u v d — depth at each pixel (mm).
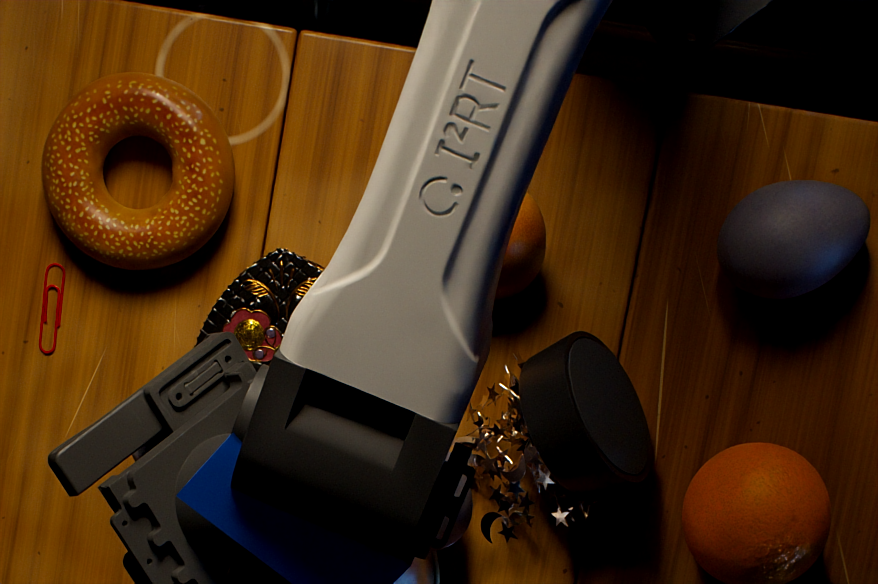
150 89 932
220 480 628
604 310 964
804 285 909
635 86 947
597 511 979
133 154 972
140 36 963
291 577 645
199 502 632
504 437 978
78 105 939
